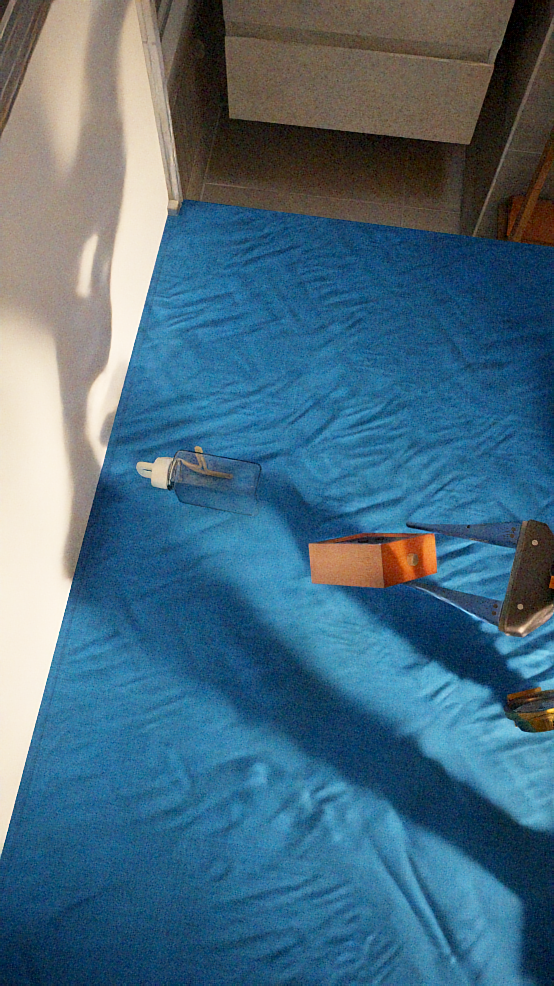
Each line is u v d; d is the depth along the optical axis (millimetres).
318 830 938
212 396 1161
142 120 1065
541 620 753
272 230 1280
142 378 1171
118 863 922
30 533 864
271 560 1066
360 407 1157
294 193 2256
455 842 935
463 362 1189
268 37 1690
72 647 1018
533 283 1246
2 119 613
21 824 937
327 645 1023
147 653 1016
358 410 1155
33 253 759
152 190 1171
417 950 891
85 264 917
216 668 1010
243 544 1074
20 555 843
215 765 965
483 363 1188
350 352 1193
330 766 966
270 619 1035
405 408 1157
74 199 849
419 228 2212
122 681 1002
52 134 763
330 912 905
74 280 887
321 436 1138
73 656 1013
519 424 1149
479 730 984
